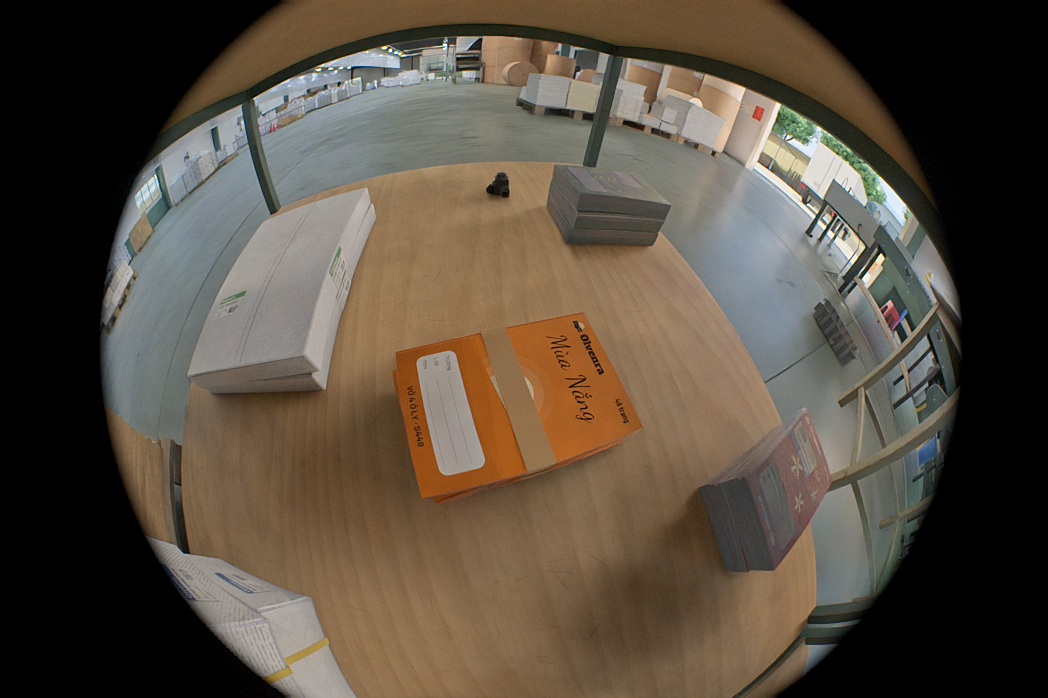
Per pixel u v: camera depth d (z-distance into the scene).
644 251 0.625
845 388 0.736
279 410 0.308
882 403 0.744
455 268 0.510
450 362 0.305
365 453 0.308
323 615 0.152
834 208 1.589
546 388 0.302
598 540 0.285
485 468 0.248
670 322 0.502
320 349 0.317
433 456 0.247
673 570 0.257
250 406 0.295
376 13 0.139
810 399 0.666
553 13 0.255
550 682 0.148
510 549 0.271
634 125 3.042
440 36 0.368
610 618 0.218
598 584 0.249
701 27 0.125
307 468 0.275
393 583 0.218
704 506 0.312
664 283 0.567
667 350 0.463
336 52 0.273
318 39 0.145
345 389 0.352
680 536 0.287
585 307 0.492
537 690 0.137
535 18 0.305
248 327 0.274
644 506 0.313
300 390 0.331
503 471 0.248
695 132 2.978
